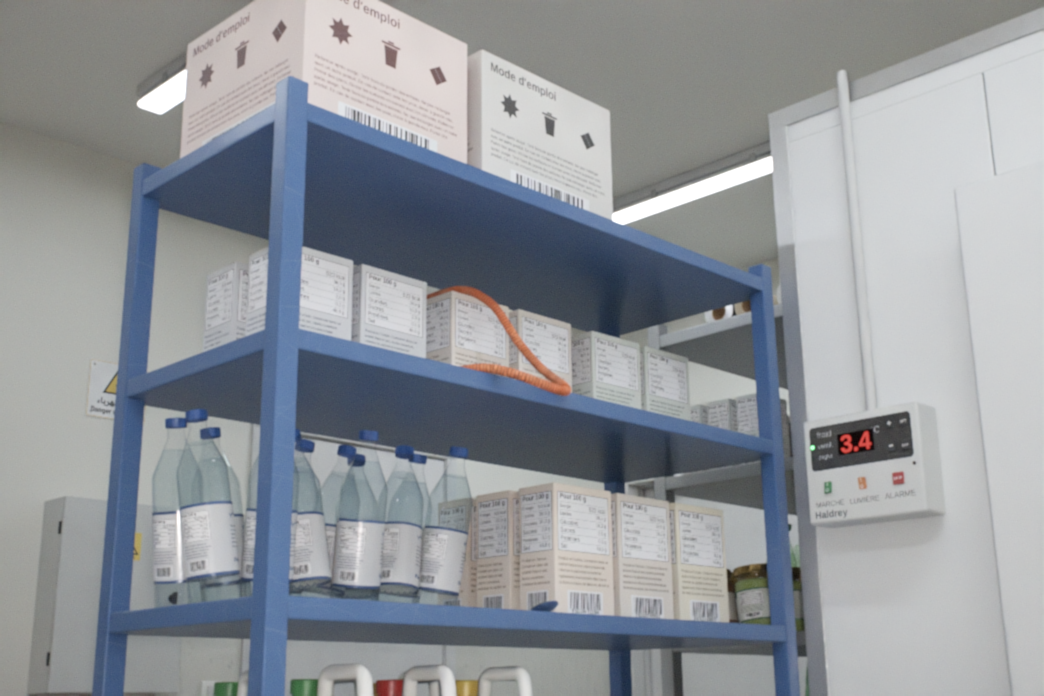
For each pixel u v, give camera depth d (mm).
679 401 2594
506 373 1953
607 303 2639
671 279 2494
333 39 1944
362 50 1984
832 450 2361
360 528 2003
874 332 2430
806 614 2417
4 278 4111
